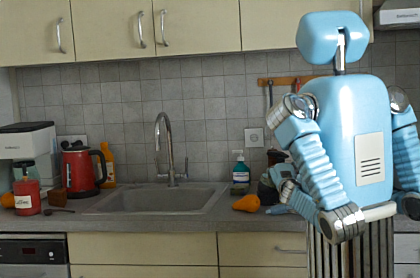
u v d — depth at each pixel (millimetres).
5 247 2230
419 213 1629
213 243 2073
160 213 2151
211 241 2074
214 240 2071
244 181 2508
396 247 1903
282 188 1731
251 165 2586
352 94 1485
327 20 1557
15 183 2247
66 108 2720
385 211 1545
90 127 2711
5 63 2396
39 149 2486
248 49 2186
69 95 2707
